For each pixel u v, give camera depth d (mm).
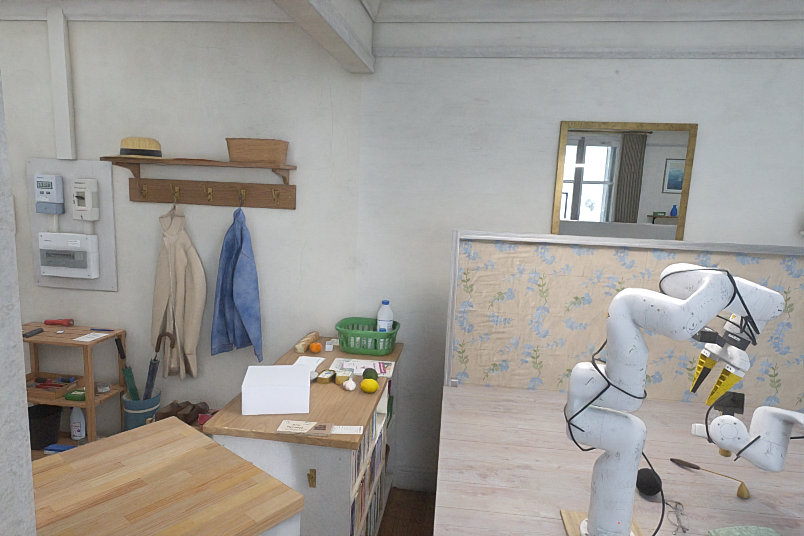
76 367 3190
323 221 2830
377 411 2569
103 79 2882
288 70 2731
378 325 2739
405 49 2612
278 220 2865
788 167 2470
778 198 2496
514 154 2635
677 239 2571
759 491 1525
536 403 2074
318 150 2774
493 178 2668
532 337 2172
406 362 2886
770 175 2486
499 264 2139
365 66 2523
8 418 655
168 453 1485
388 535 2593
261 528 1219
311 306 2915
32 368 3176
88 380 2820
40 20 2878
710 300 1096
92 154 2960
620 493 1204
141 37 2816
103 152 2949
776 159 2472
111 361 3149
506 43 2560
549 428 1862
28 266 3129
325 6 1812
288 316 2943
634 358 1136
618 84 2518
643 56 2476
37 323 3133
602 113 2547
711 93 2468
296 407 1945
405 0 2543
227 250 2844
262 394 1917
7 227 630
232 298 2837
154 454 1477
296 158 2797
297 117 2762
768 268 2031
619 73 2510
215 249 2944
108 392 3021
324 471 1820
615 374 1164
